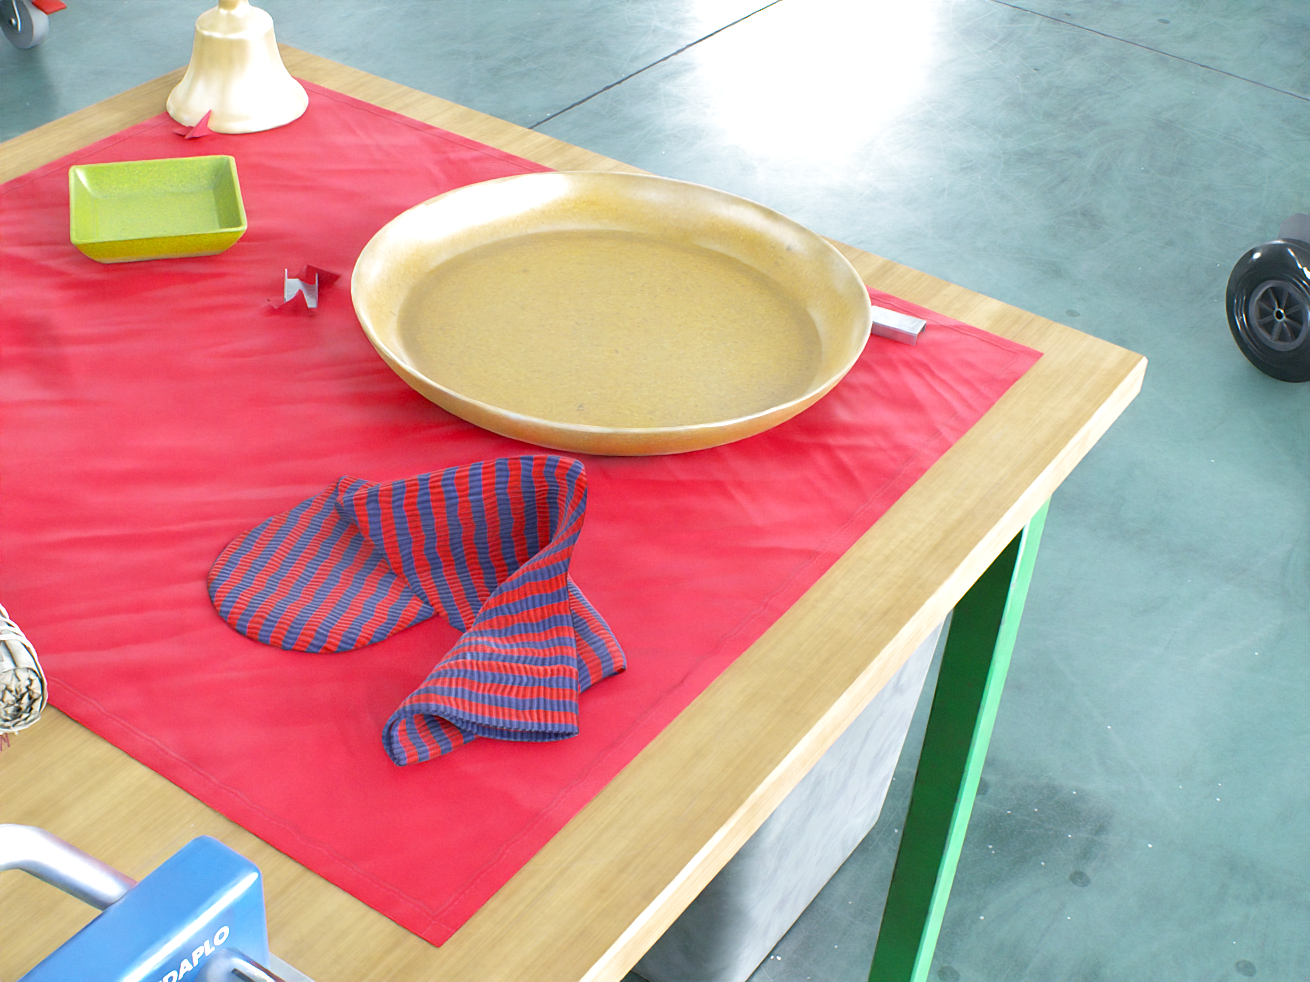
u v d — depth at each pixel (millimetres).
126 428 790
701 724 668
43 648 672
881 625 721
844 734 1404
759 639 709
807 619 721
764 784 647
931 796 1055
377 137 1041
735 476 794
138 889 505
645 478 788
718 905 1386
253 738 643
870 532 771
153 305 875
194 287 892
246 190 978
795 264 920
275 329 863
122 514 741
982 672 991
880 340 896
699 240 947
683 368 848
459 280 899
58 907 574
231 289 892
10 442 776
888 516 781
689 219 951
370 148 1029
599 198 955
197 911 500
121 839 601
